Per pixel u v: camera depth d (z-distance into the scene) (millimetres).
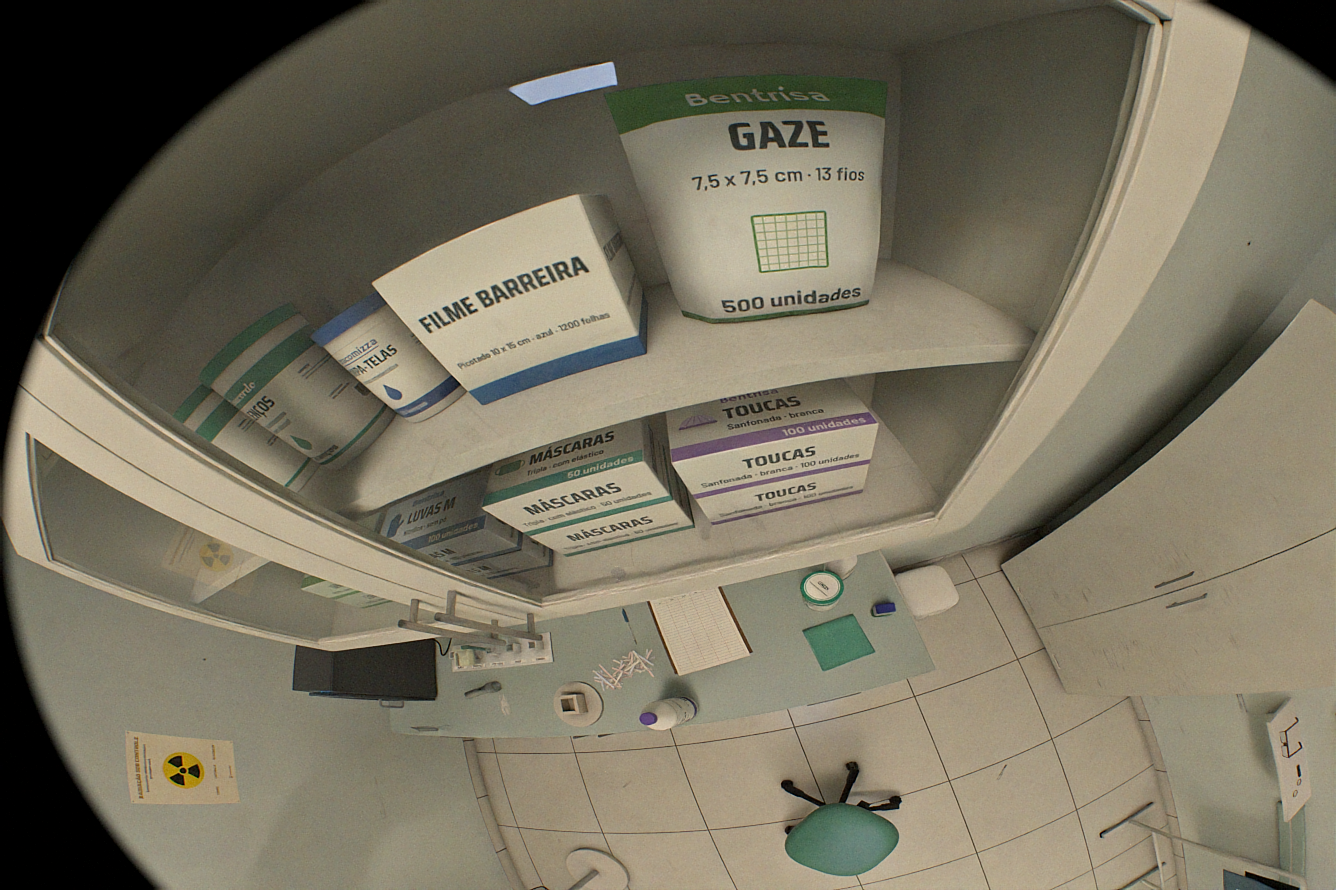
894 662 896
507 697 867
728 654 937
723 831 1193
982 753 1334
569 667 928
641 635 982
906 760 1366
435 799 911
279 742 403
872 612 954
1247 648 507
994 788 1211
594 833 1153
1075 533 1203
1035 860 895
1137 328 465
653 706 695
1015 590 1722
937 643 1692
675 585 397
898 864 1018
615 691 887
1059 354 167
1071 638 1326
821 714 1541
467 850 807
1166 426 962
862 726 1490
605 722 833
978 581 1857
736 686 889
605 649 960
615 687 883
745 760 1424
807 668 906
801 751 1439
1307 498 340
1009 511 1421
